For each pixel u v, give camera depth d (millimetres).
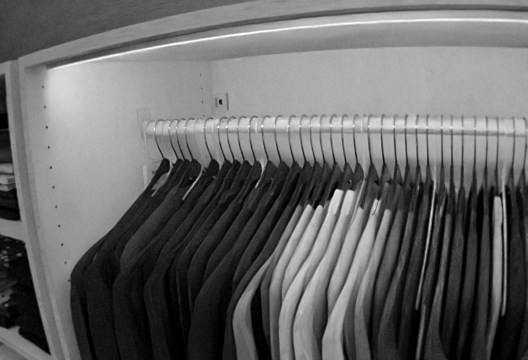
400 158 928
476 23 447
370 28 545
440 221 581
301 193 778
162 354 613
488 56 786
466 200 867
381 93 923
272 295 562
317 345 558
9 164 792
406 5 359
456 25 480
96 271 685
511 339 410
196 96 1071
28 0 1481
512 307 414
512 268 451
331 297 519
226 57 1033
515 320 406
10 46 1582
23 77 644
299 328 493
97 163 798
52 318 756
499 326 504
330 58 965
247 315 530
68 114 731
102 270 698
